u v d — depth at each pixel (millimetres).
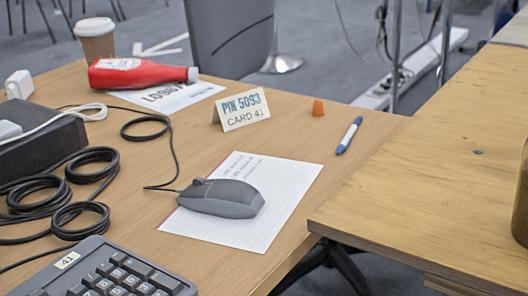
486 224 601
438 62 3199
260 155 843
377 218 621
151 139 912
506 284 519
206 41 1249
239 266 623
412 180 686
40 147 824
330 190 749
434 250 568
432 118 834
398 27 2000
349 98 2823
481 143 758
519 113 832
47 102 1081
